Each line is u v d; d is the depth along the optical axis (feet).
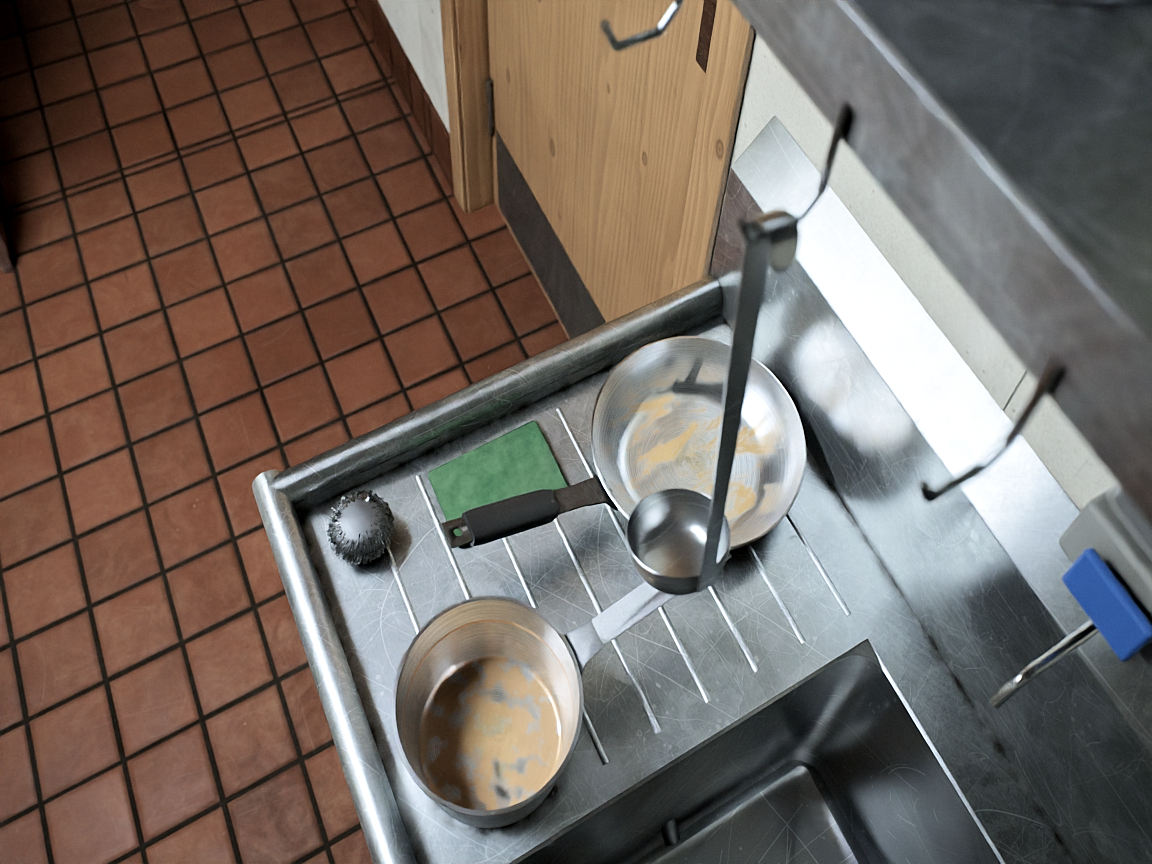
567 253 7.257
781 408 4.001
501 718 3.433
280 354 7.724
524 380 4.018
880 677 3.645
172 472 7.159
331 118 9.067
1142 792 2.891
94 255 8.132
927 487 1.499
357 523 3.649
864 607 3.720
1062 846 3.319
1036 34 1.465
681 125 5.052
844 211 3.605
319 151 8.850
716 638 3.631
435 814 3.276
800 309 3.778
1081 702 3.012
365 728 3.295
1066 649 2.639
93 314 7.837
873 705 3.764
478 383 3.993
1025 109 1.380
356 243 8.330
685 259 4.867
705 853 4.219
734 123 4.090
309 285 8.081
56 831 5.913
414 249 8.326
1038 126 1.363
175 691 6.366
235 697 6.366
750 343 2.076
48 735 6.190
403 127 9.053
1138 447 1.253
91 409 7.393
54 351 7.644
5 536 6.849
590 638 3.248
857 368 3.551
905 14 1.474
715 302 4.315
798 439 3.898
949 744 3.474
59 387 7.478
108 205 8.413
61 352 7.638
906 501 3.531
